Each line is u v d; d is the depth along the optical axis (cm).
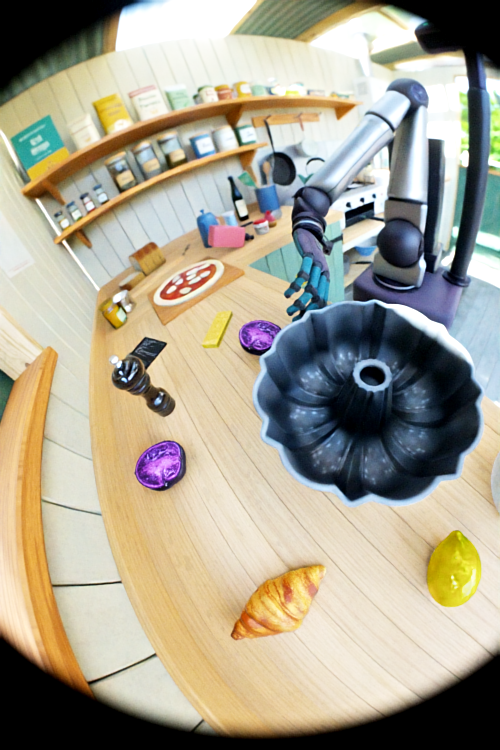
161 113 53.6
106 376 50.3
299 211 34.8
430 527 16.5
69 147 48.0
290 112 87.6
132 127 48.5
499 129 194.2
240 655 11.5
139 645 9.0
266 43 47.3
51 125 32.2
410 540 16.5
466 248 35.8
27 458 14.3
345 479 22.8
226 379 39.4
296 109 87.7
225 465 29.1
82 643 5.3
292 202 110.6
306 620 13.8
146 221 91.8
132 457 33.6
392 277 49.1
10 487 11.3
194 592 18.0
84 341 51.5
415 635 8.6
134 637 9.6
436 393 24.3
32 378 23.6
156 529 24.6
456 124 83.0
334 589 15.6
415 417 25.1
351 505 14.3
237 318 50.1
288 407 30.0
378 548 17.3
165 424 36.5
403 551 16.0
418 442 22.8
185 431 34.5
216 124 76.8
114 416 41.2
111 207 72.6
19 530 8.5
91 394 38.9
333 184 32.8
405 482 18.3
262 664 10.4
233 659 11.2
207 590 18.1
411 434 23.9
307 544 20.0
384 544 17.3
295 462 21.2
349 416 24.3
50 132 33.9
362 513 20.5
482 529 13.4
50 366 27.4
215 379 40.0
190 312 58.2
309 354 32.8
